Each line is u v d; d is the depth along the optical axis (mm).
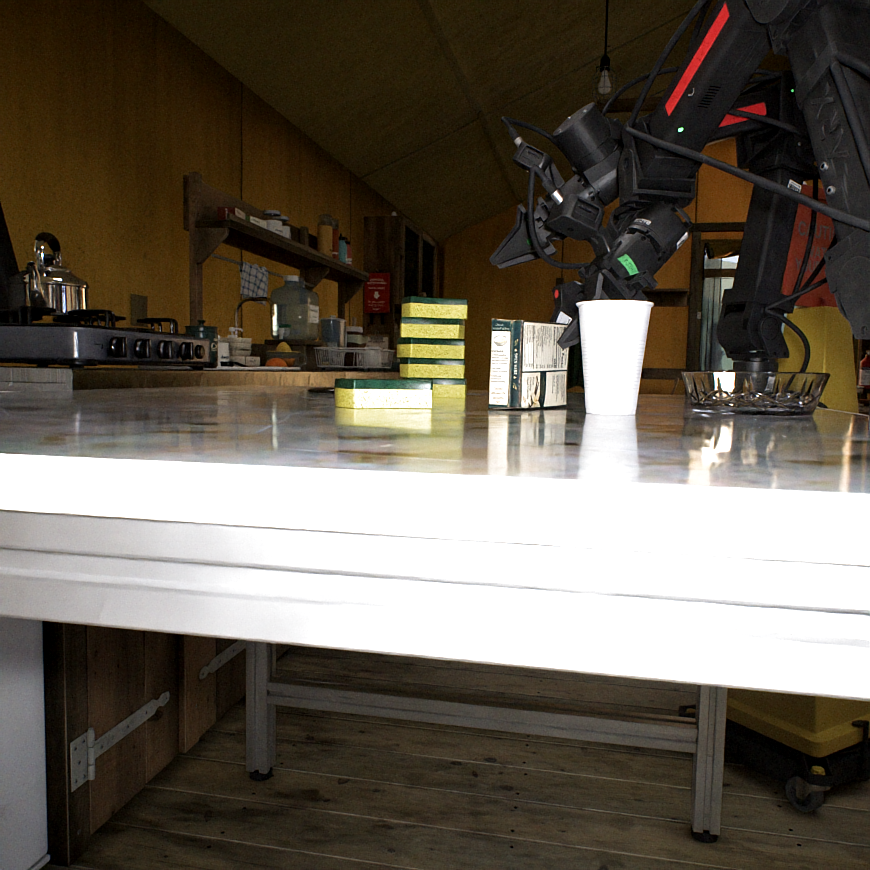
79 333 1376
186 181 2800
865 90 580
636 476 286
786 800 1677
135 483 309
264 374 2072
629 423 597
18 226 2126
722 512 263
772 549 261
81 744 1423
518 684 2270
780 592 271
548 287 7301
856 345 6781
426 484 284
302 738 1915
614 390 713
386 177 5215
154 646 1655
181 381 1663
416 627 300
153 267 2776
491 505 280
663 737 1529
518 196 6941
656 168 837
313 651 2505
